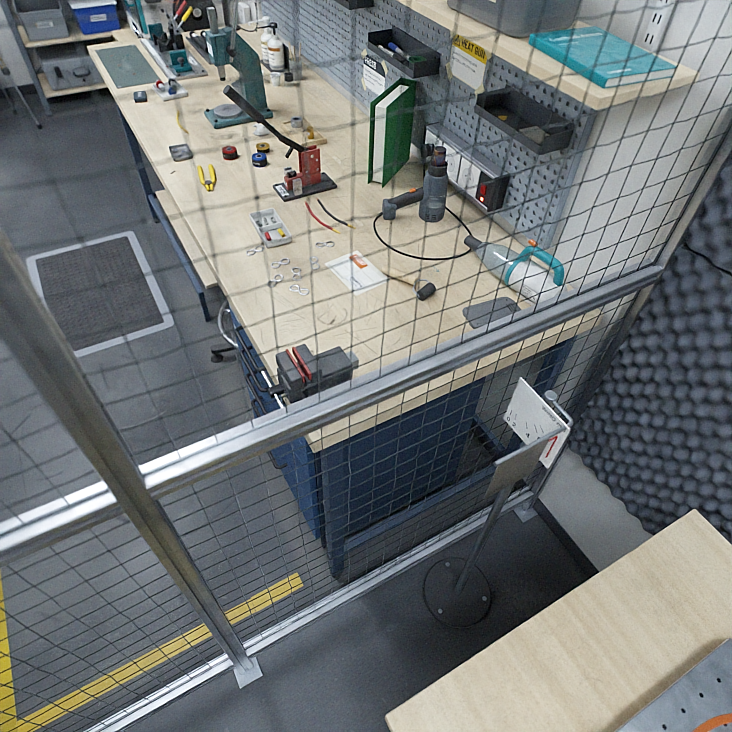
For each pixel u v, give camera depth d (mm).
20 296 456
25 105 3935
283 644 1614
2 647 1585
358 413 1087
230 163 1726
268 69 2235
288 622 1526
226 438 781
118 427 2108
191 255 2517
